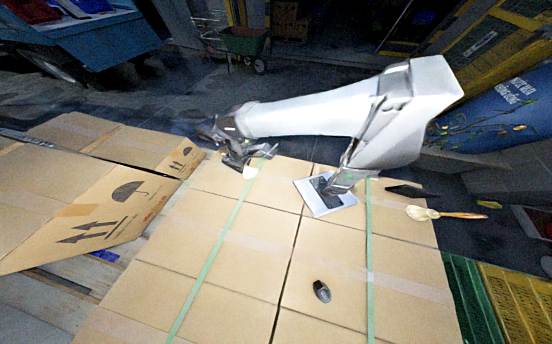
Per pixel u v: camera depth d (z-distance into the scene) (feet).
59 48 5.168
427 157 3.624
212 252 1.242
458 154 3.294
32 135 1.747
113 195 1.238
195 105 5.815
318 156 4.444
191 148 1.965
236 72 7.566
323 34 11.827
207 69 7.690
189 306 1.077
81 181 1.086
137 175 1.379
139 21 5.488
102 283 1.437
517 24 2.866
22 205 0.969
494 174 3.513
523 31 3.046
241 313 1.061
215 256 1.258
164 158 1.595
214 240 1.328
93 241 1.226
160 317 1.040
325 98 0.394
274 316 1.056
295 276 1.191
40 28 3.929
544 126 2.226
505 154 3.462
